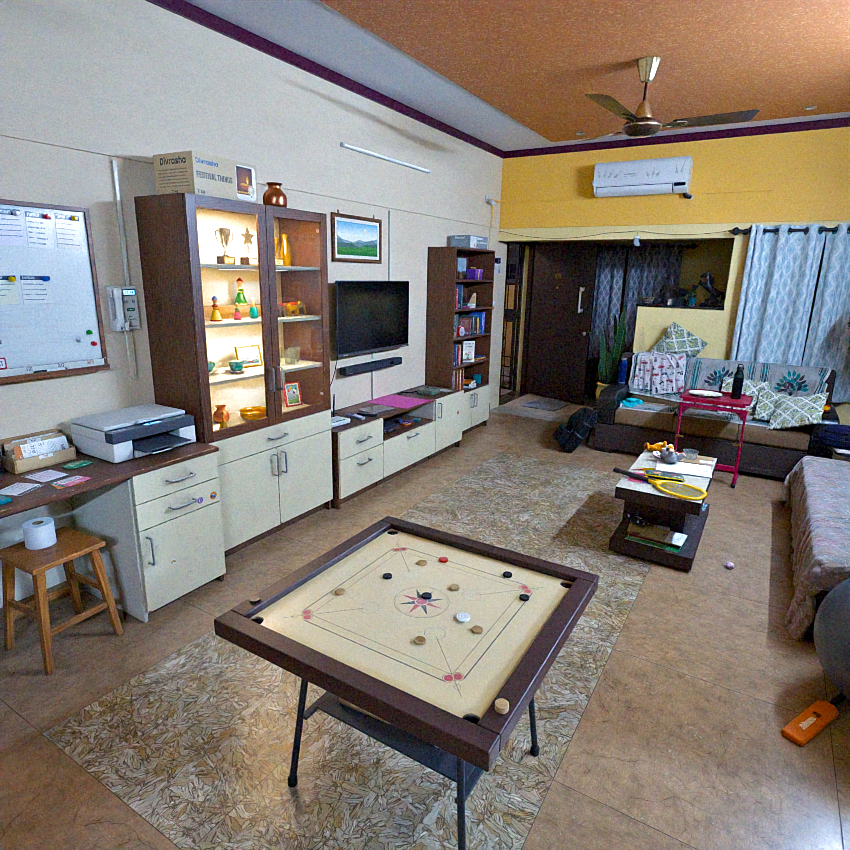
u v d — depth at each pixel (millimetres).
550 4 2796
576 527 3741
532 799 1789
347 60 3622
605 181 5524
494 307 6484
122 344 2890
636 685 2300
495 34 3157
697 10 2827
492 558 2007
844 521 2902
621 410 5206
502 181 6275
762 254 5126
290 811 1733
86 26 2519
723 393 4761
